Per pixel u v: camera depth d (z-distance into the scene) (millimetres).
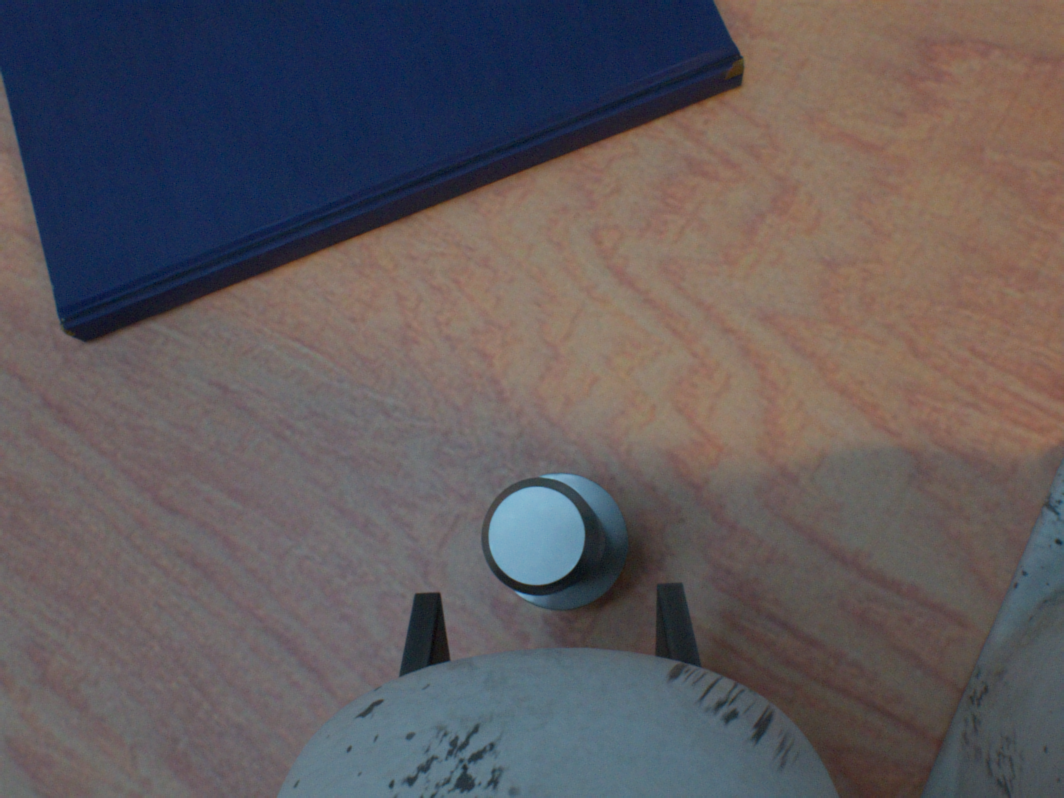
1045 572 182
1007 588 187
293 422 214
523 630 197
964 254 203
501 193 220
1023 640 172
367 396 213
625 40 212
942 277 202
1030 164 205
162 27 229
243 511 211
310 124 218
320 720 198
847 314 203
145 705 204
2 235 234
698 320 207
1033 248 201
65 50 231
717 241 210
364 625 201
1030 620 176
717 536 196
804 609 191
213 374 219
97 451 218
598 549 152
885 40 216
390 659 199
